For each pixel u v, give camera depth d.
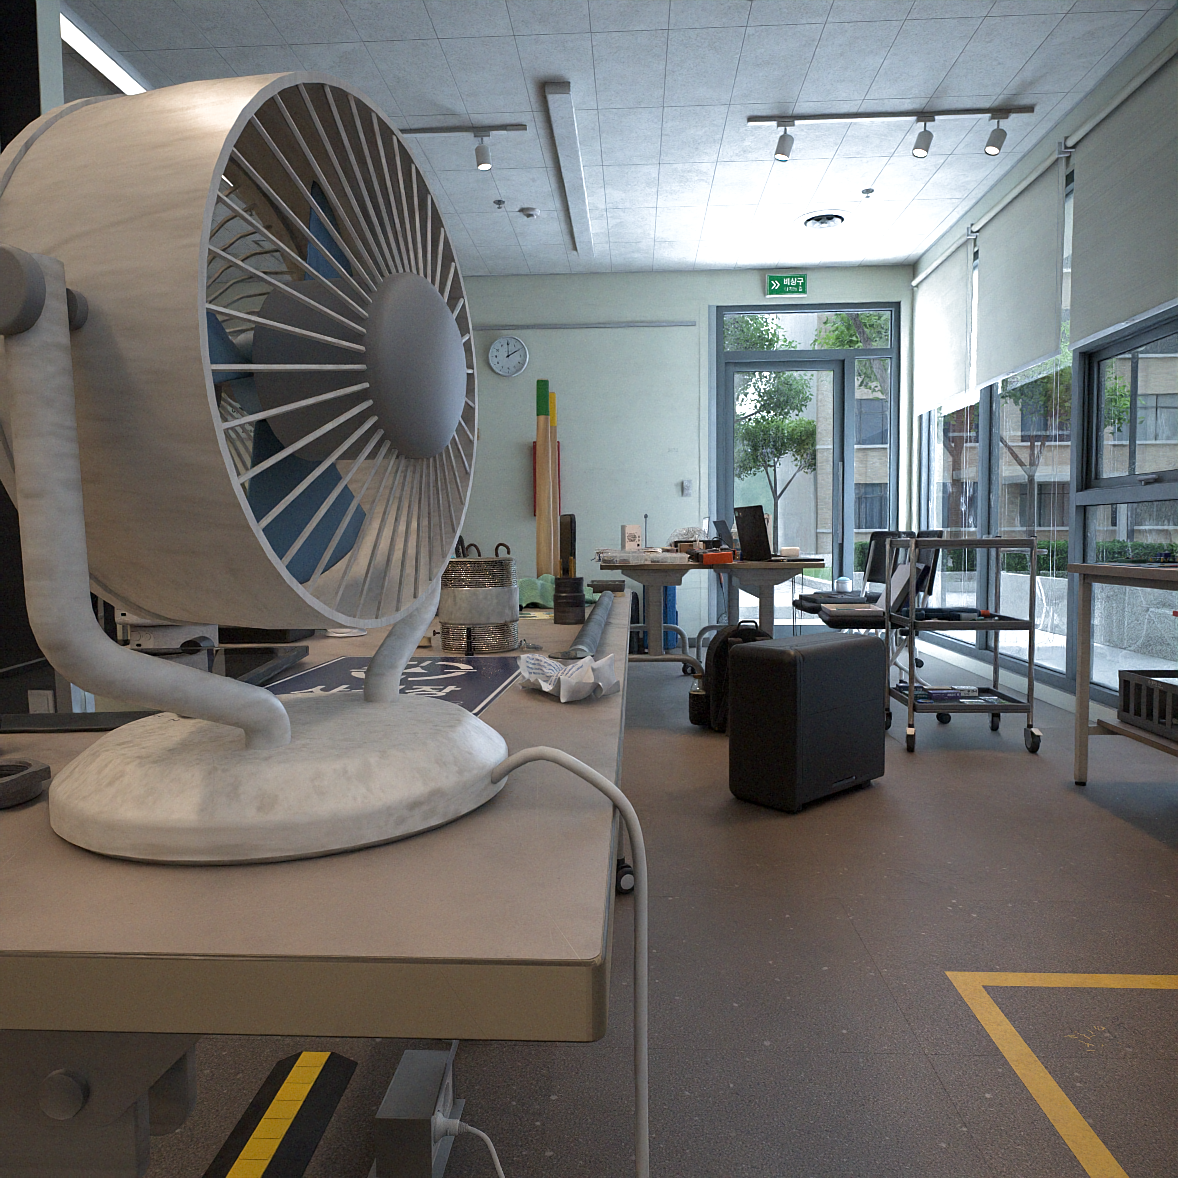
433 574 0.466
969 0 3.155
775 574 3.836
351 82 3.681
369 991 0.255
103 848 0.333
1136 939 1.778
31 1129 0.292
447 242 0.479
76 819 0.341
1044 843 2.332
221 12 3.184
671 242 5.727
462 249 5.827
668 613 6.086
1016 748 3.361
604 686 0.671
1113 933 1.806
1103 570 2.643
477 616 0.917
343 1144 1.198
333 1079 1.325
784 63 3.565
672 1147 1.186
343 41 3.377
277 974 0.257
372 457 0.403
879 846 2.321
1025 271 4.430
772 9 3.197
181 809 0.329
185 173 0.296
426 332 0.381
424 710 0.445
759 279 6.321
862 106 3.929
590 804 0.400
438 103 3.866
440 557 0.484
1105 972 1.646
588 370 6.423
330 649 0.970
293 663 0.813
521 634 1.102
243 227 5.378
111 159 0.307
